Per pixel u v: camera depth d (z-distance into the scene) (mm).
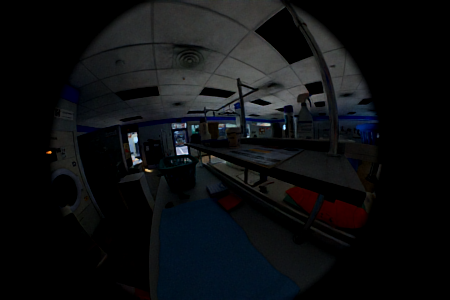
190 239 359
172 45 741
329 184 70
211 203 659
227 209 547
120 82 1027
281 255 201
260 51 923
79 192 516
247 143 588
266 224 397
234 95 2993
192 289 118
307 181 104
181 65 1227
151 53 754
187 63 1192
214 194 722
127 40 362
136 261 475
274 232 331
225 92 2706
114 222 948
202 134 815
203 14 355
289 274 108
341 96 1201
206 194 791
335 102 113
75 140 572
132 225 1045
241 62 1276
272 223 390
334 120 130
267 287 93
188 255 268
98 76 554
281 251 219
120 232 806
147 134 4791
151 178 3263
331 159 134
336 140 135
